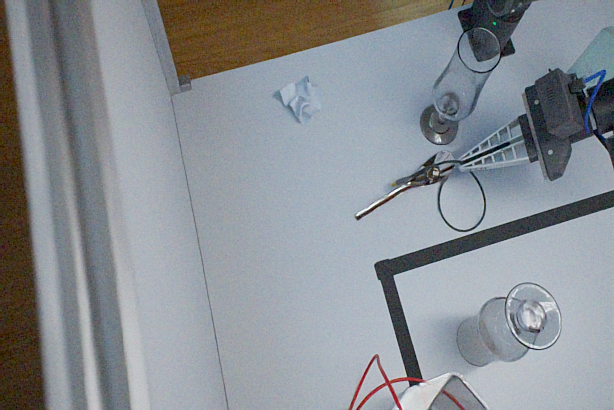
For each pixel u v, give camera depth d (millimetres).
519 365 837
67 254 172
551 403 823
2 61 1944
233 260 864
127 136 368
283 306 846
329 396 809
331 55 986
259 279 856
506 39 961
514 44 1009
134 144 392
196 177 903
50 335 165
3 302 1700
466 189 919
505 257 887
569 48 1010
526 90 808
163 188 521
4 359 1652
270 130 935
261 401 803
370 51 992
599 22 1029
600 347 852
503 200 916
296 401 805
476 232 897
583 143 954
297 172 914
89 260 176
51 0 205
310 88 939
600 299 874
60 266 171
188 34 2017
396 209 903
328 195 904
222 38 2019
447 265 878
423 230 894
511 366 836
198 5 2056
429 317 852
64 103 193
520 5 879
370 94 965
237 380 810
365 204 903
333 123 945
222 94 951
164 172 562
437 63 990
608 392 832
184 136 924
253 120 939
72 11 198
